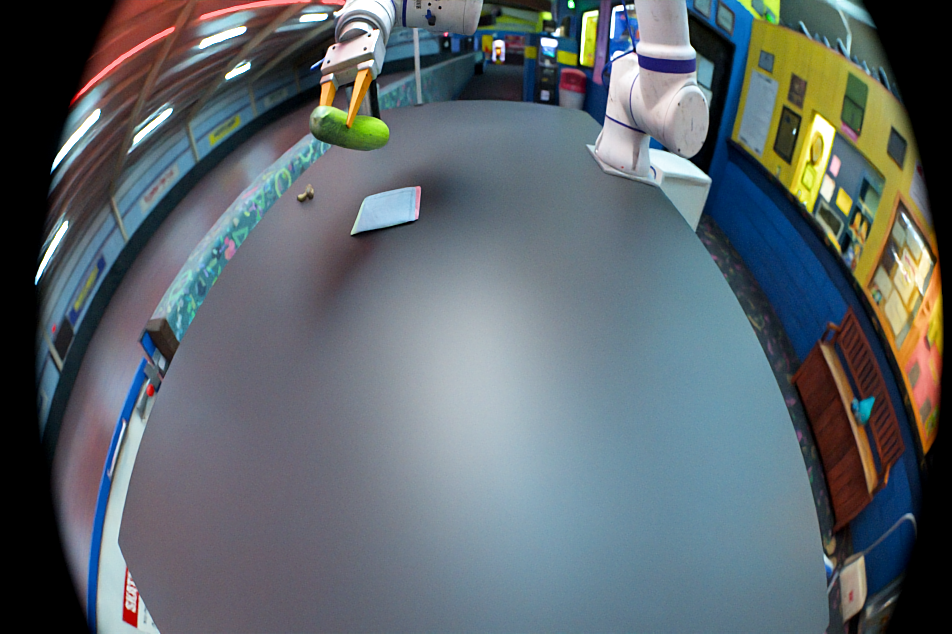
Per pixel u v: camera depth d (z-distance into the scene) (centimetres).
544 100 454.8
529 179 61.0
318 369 30.2
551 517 22.0
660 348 32.7
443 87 440.6
